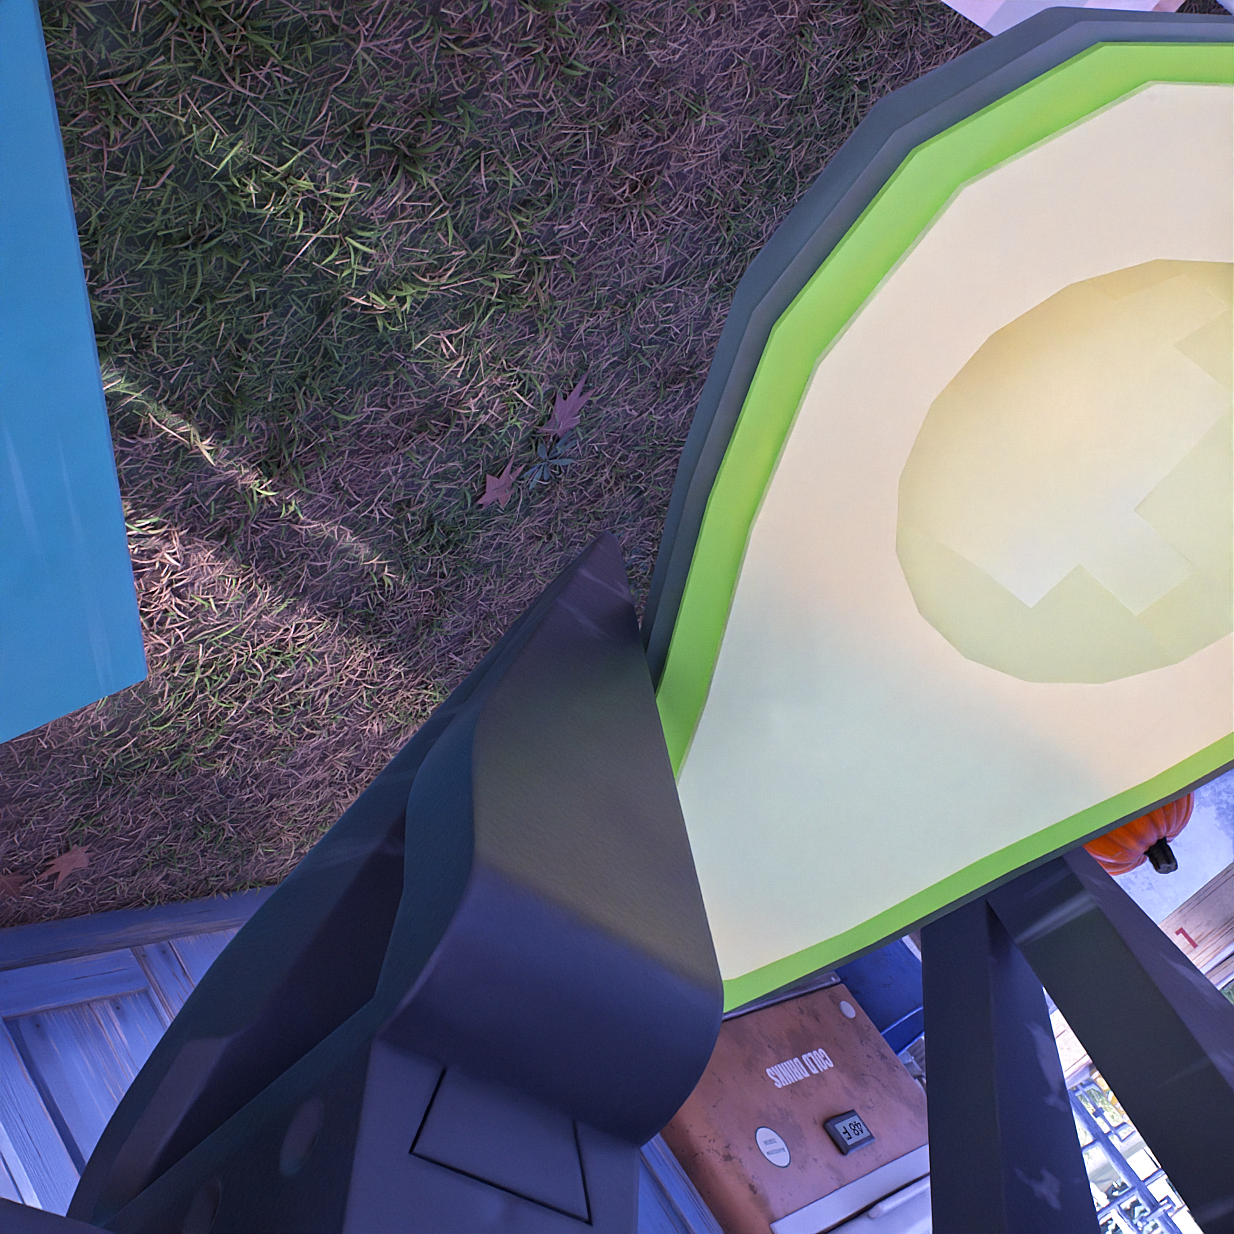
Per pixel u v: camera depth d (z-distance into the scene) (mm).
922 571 166
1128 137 140
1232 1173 152
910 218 142
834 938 181
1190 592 171
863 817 172
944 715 167
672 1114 110
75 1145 1878
